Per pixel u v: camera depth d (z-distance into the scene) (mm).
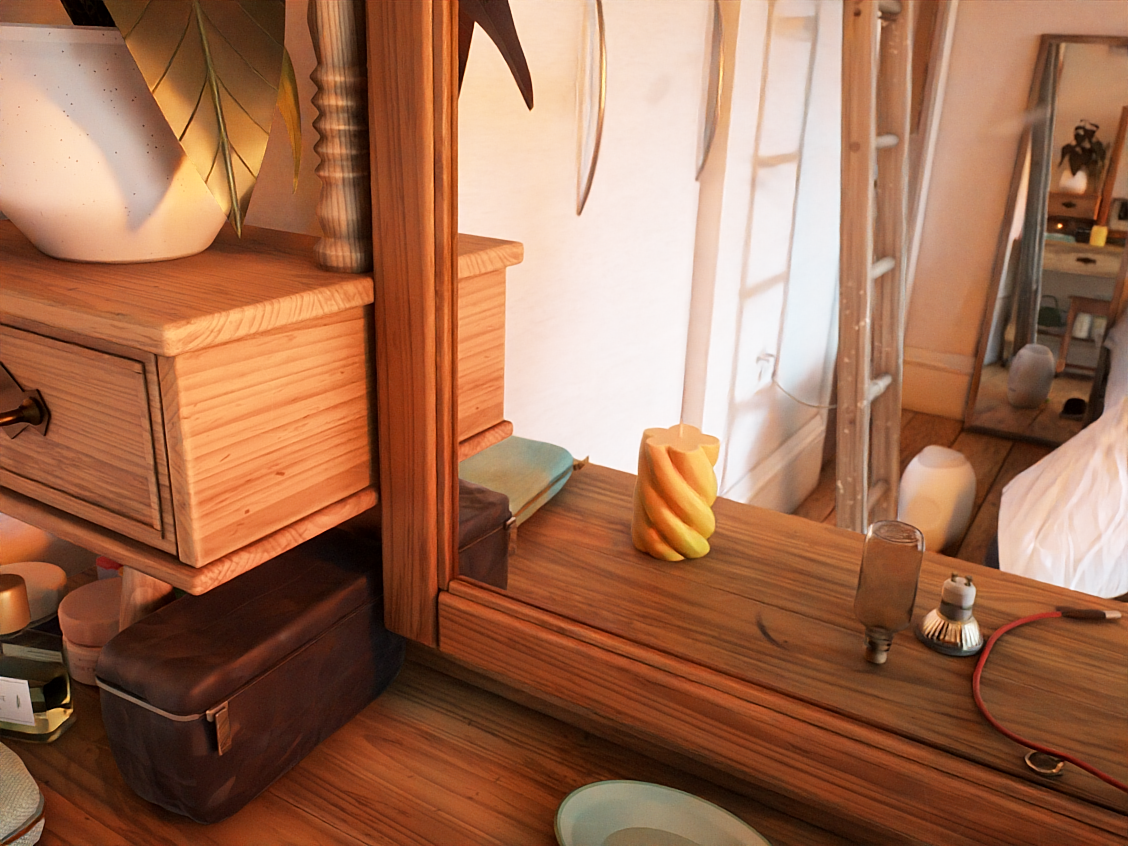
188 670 508
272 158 696
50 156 491
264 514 515
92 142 491
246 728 534
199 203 536
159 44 452
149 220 523
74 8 520
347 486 566
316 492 545
